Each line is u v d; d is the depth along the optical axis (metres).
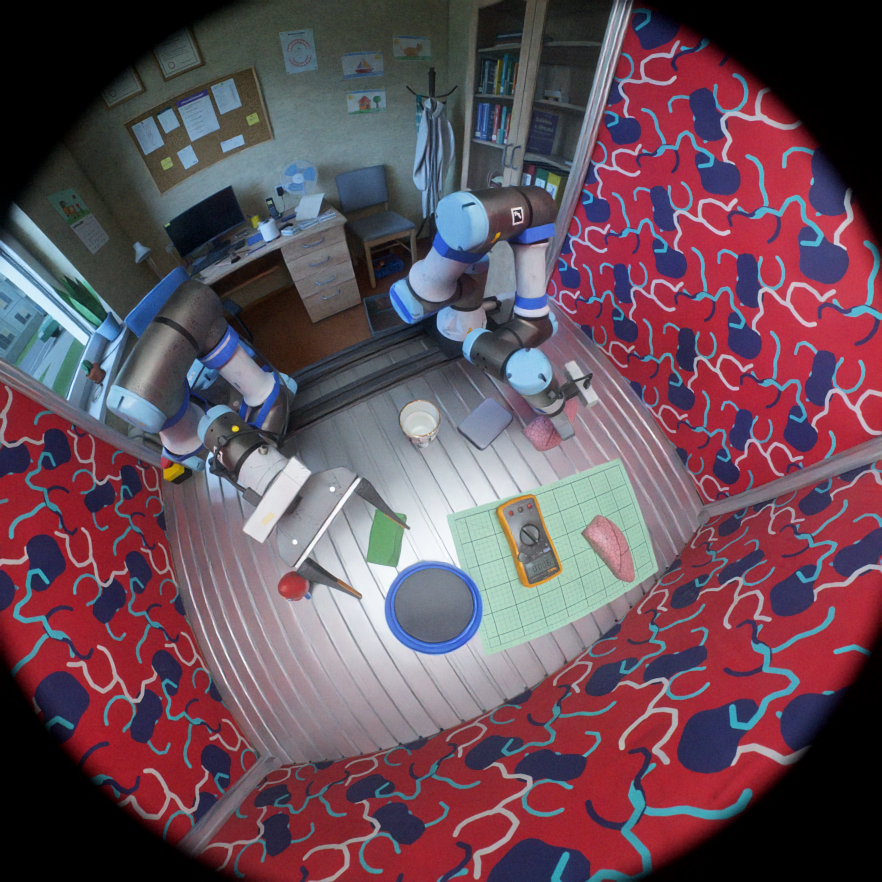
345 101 0.833
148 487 0.460
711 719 0.084
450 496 0.535
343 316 1.882
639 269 0.447
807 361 0.160
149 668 0.202
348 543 0.495
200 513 0.501
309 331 1.828
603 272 0.546
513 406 0.618
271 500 0.220
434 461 0.564
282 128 0.832
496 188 0.234
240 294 1.823
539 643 0.415
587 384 0.412
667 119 0.141
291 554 0.267
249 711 0.316
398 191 1.745
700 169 0.168
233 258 1.080
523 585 0.443
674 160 0.198
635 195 0.331
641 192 0.314
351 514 0.518
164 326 0.170
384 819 0.123
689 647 0.210
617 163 0.306
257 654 0.386
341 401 0.574
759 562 0.211
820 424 0.158
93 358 0.612
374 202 1.673
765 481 0.310
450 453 0.571
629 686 0.229
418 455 0.582
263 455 0.277
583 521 0.509
